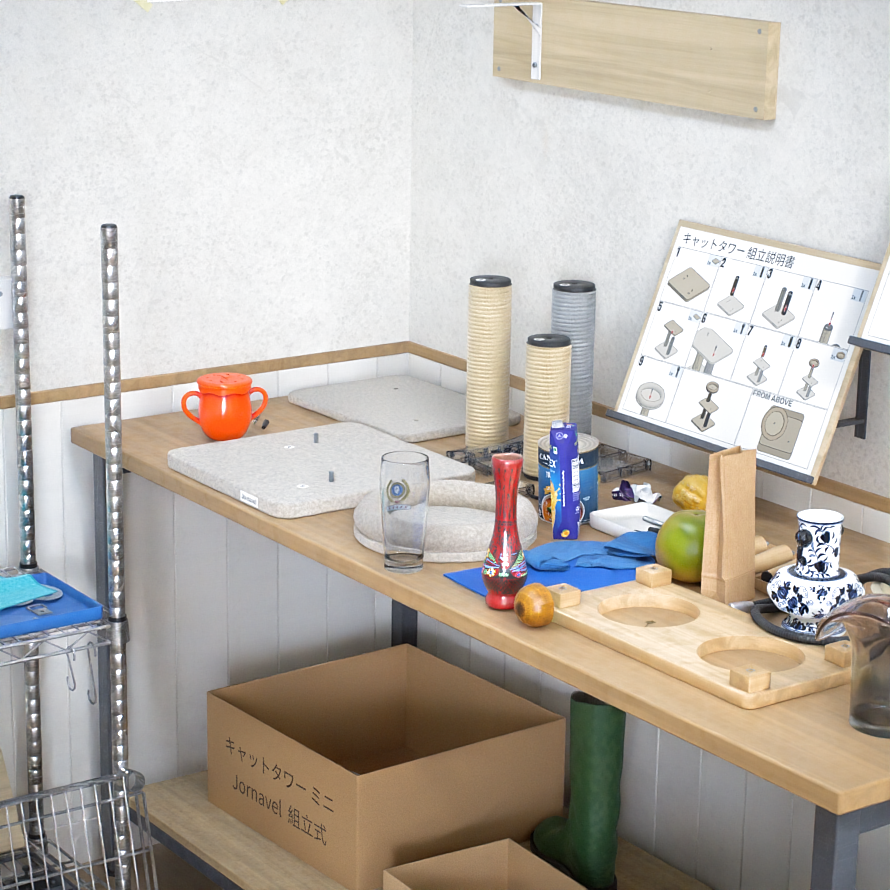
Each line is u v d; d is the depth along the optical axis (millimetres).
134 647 4072
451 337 4155
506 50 3868
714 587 3037
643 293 3703
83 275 3855
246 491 3448
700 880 3787
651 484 3595
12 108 3716
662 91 3563
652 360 3548
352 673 4109
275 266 4067
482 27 3954
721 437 3398
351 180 4118
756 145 3444
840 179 3313
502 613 3002
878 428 3319
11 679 3947
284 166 4032
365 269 4177
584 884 3617
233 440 3716
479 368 3717
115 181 3850
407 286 4239
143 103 3848
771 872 3640
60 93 3758
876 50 3222
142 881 4039
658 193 3640
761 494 3539
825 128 3323
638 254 3700
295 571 4234
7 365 3812
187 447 3671
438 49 4066
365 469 3563
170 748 4163
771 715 2675
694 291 3514
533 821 3843
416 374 4259
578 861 3620
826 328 3292
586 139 3767
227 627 4178
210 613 4148
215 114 3931
